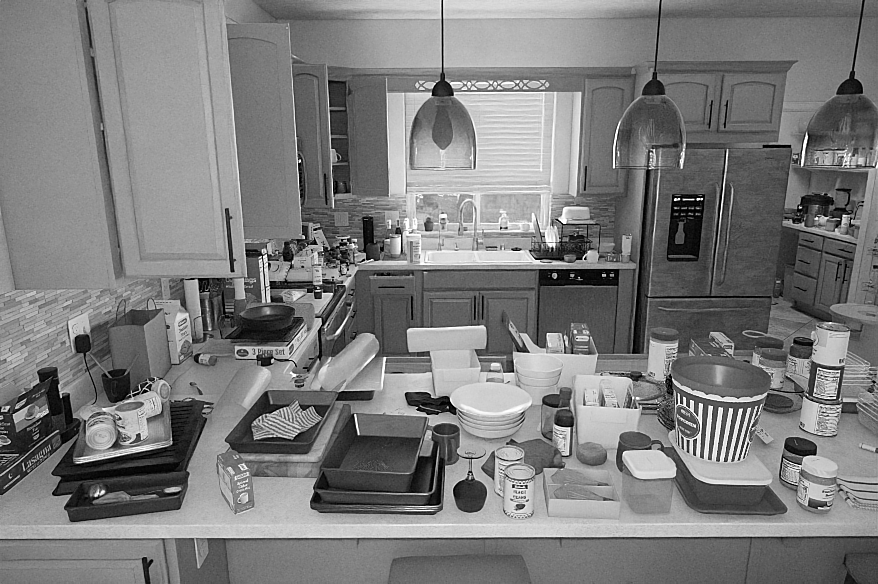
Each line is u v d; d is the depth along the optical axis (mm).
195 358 2510
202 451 1811
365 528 1463
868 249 5098
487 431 1822
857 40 1691
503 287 4608
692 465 1557
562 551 1865
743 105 4277
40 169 1725
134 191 1772
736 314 4430
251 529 1464
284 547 1863
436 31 4747
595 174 4697
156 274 1827
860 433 1903
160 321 2371
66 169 1725
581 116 4610
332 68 4379
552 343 2290
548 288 4607
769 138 4353
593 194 4755
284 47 2387
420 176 5039
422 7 4326
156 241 1804
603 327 4683
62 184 1735
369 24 4735
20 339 1826
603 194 4755
